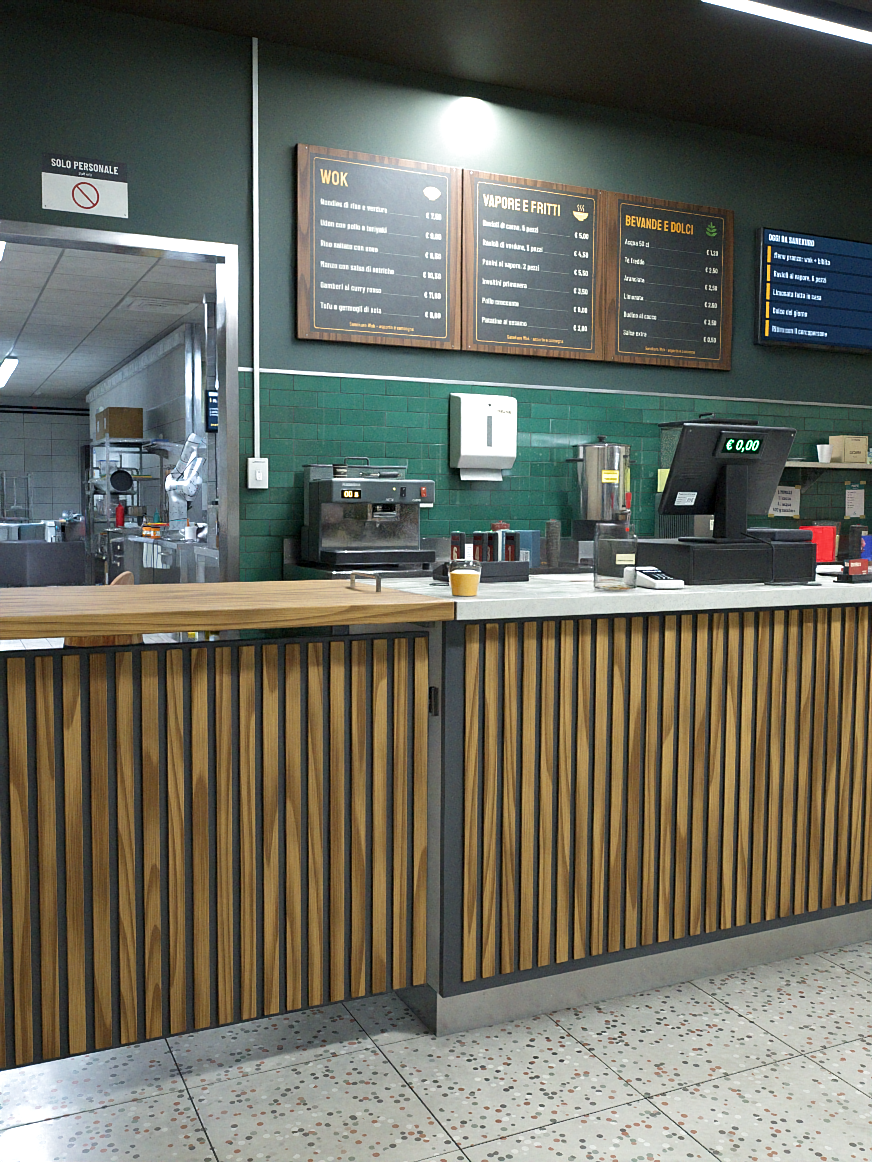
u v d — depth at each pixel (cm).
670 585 250.1
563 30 409.4
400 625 244.6
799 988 256.9
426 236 450.7
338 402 442.5
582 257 483.4
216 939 209.4
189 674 203.7
